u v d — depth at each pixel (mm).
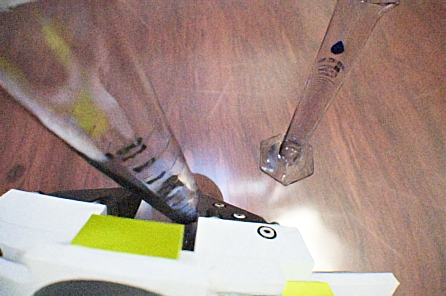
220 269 70
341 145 243
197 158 240
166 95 277
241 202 219
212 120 260
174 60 303
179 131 255
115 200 107
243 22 336
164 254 59
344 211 213
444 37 327
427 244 195
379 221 207
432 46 315
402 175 227
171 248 61
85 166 238
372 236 202
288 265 79
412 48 311
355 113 261
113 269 51
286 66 295
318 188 223
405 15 348
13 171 237
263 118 260
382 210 212
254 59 301
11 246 60
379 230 204
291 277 81
